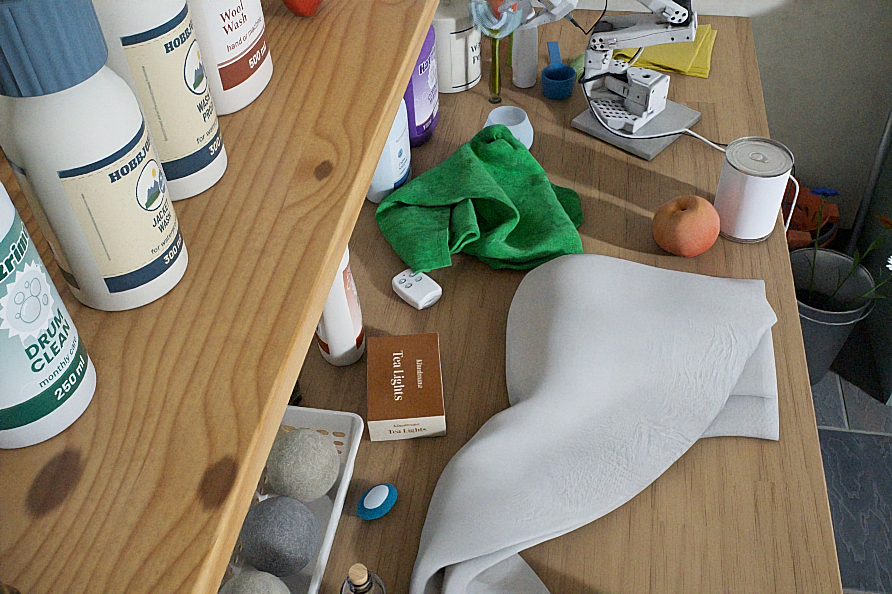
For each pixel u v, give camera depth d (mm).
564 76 1373
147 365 423
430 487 864
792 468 862
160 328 440
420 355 942
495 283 1069
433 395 902
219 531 357
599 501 827
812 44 2027
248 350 427
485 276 1078
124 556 349
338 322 934
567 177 1215
